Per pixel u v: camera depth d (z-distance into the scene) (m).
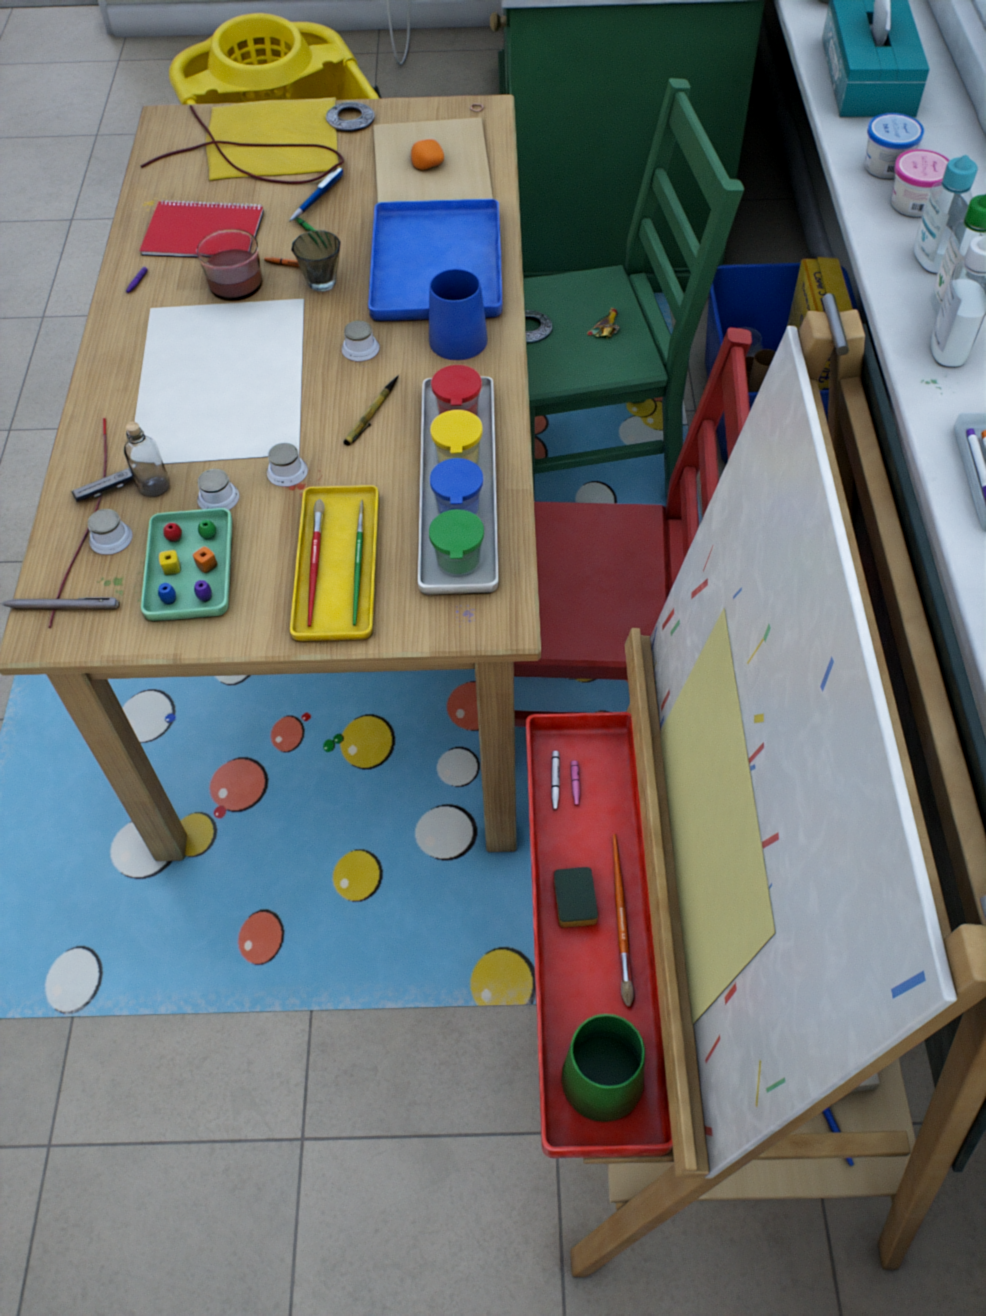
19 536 2.172
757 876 0.923
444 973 1.693
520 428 1.515
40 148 2.864
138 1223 1.518
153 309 1.657
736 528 1.035
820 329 0.919
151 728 1.933
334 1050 1.636
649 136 2.240
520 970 1.694
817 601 0.850
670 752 1.177
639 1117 1.123
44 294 2.556
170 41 3.127
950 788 0.741
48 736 1.928
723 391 1.513
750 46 2.105
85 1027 1.661
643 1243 1.493
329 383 1.568
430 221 1.754
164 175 1.837
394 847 1.806
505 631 1.336
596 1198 1.524
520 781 1.865
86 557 1.408
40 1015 1.670
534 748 1.350
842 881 0.777
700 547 1.134
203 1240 1.505
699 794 1.078
